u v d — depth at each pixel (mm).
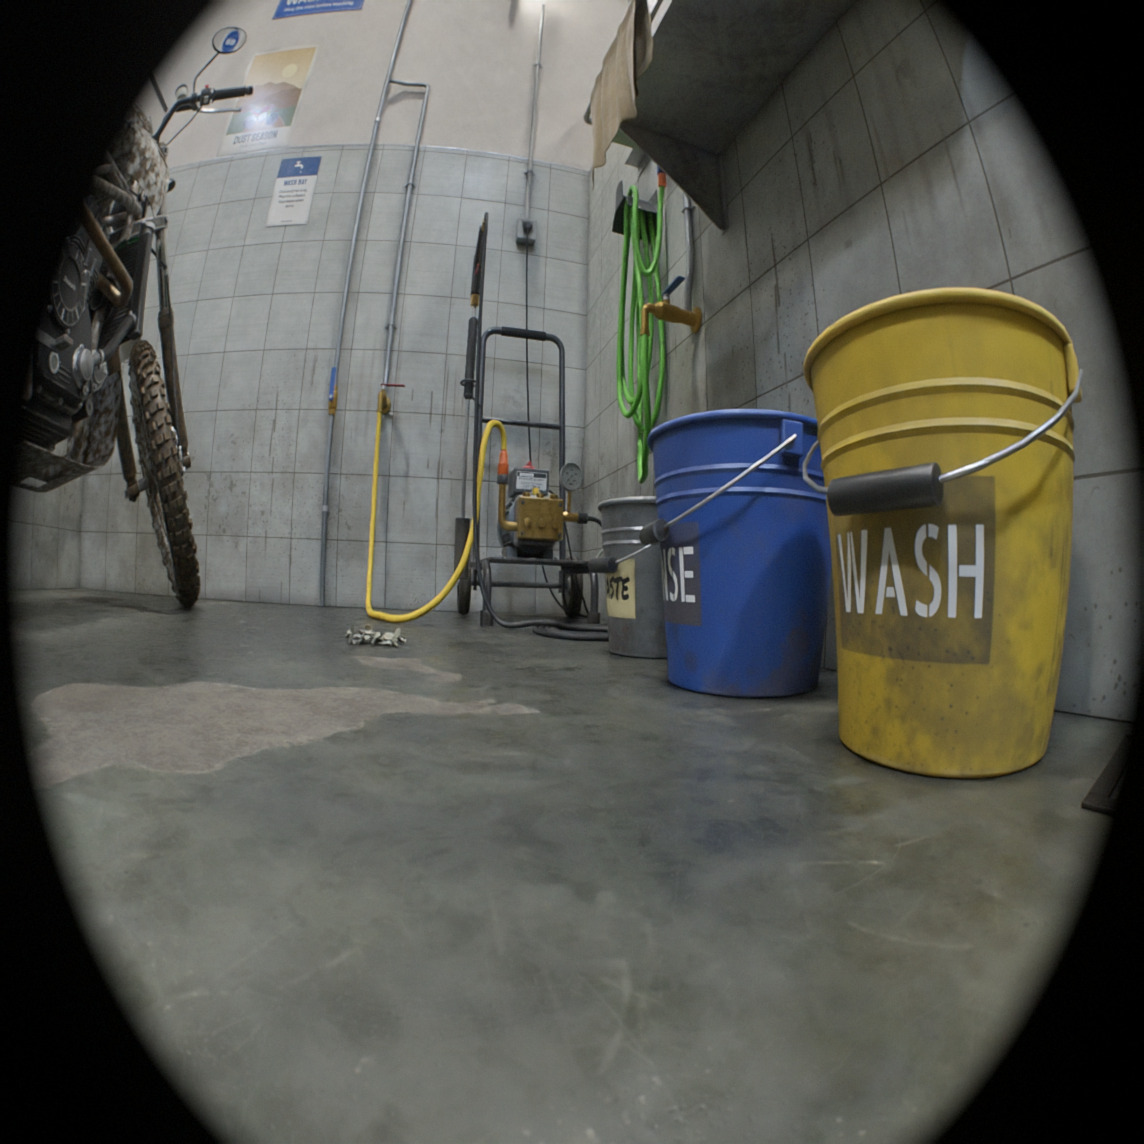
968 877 161
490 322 2010
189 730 308
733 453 566
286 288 1753
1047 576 237
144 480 1133
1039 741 248
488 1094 97
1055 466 232
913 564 293
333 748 342
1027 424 233
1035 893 128
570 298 2110
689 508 608
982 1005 91
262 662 618
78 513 1408
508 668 757
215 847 177
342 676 599
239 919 138
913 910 153
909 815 236
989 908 134
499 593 2014
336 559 1829
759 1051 108
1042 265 348
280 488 1761
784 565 562
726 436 569
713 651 594
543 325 2075
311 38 1724
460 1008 127
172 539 1037
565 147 2120
